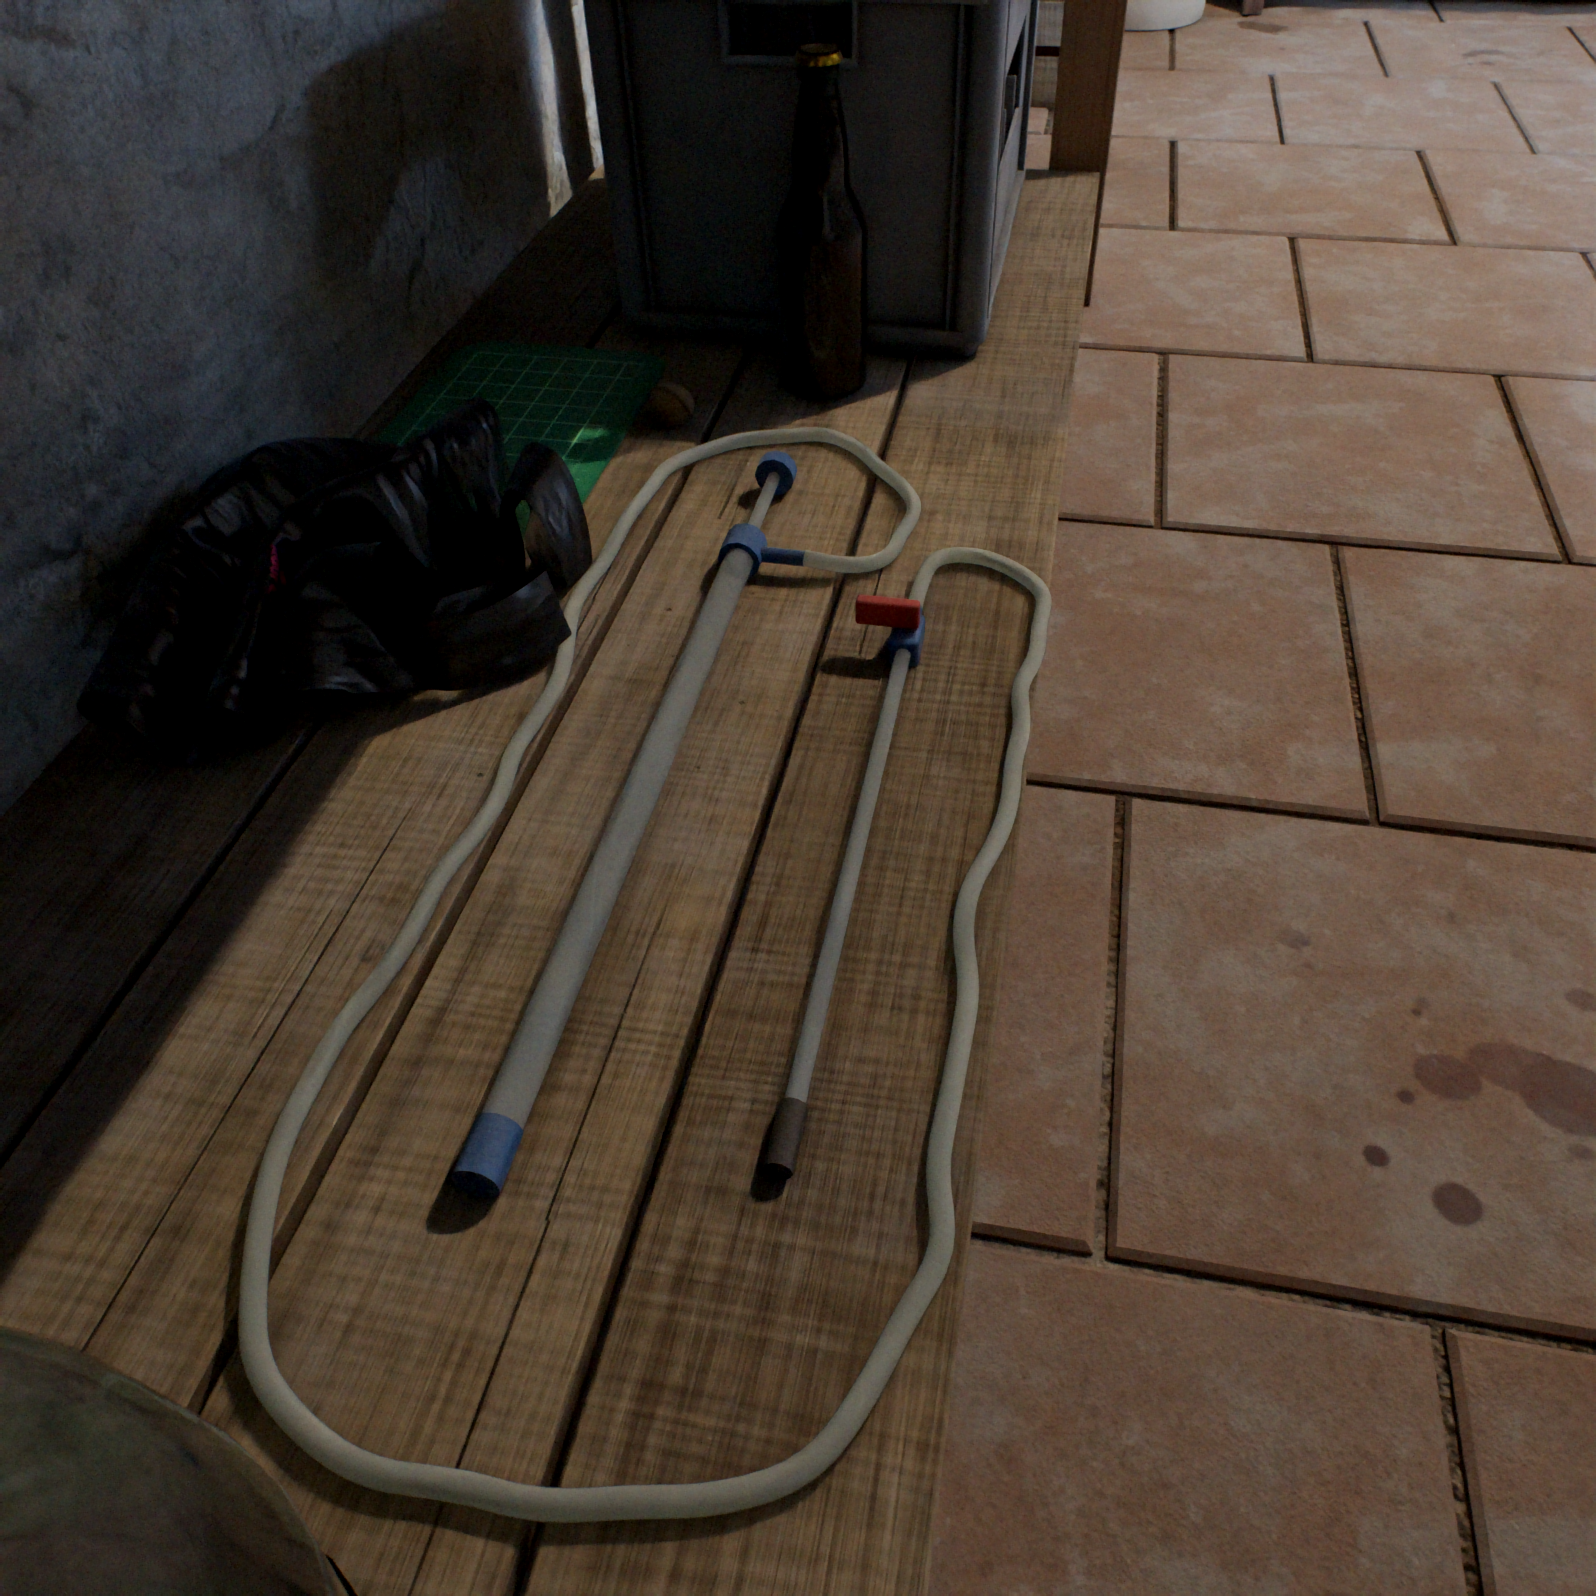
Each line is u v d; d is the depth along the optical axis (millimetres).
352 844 652
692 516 866
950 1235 484
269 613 708
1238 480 1152
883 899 617
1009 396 978
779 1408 449
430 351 1057
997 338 1049
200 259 841
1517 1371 590
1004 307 1092
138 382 799
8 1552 240
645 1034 564
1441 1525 546
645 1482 433
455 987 585
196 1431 307
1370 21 2225
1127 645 985
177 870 641
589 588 797
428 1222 502
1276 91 1965
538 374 1016
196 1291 484
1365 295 1427
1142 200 1645
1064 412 958
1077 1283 625
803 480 896
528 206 1309
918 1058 551
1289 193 1652
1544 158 1720
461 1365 462
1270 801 860
